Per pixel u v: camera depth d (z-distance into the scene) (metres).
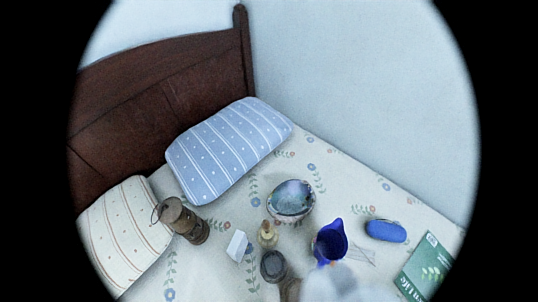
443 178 0.554
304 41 0.679
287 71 0.841
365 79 0.595
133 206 0.505
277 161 0.757
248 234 0.558
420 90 0.475
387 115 0.608
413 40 0.415
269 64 0.898
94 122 0.486
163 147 0.776
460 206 0.543
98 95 0.456
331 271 0.201
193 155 0.625
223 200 0.639
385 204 0.604
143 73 0.550
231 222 0.585
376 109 0.628
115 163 0.608
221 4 0.707
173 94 0.693
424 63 0.426
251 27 0.826
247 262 0.499
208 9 0.674
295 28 0.670
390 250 0.497
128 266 0.397
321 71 0.709
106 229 0.425
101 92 0.460
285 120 0.802
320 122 0.884
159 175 0.714
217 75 0.842
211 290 0.447
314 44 0.657
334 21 0.549
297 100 0.911
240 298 0.434
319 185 0.673
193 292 0.440
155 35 0.564
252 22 0.801
